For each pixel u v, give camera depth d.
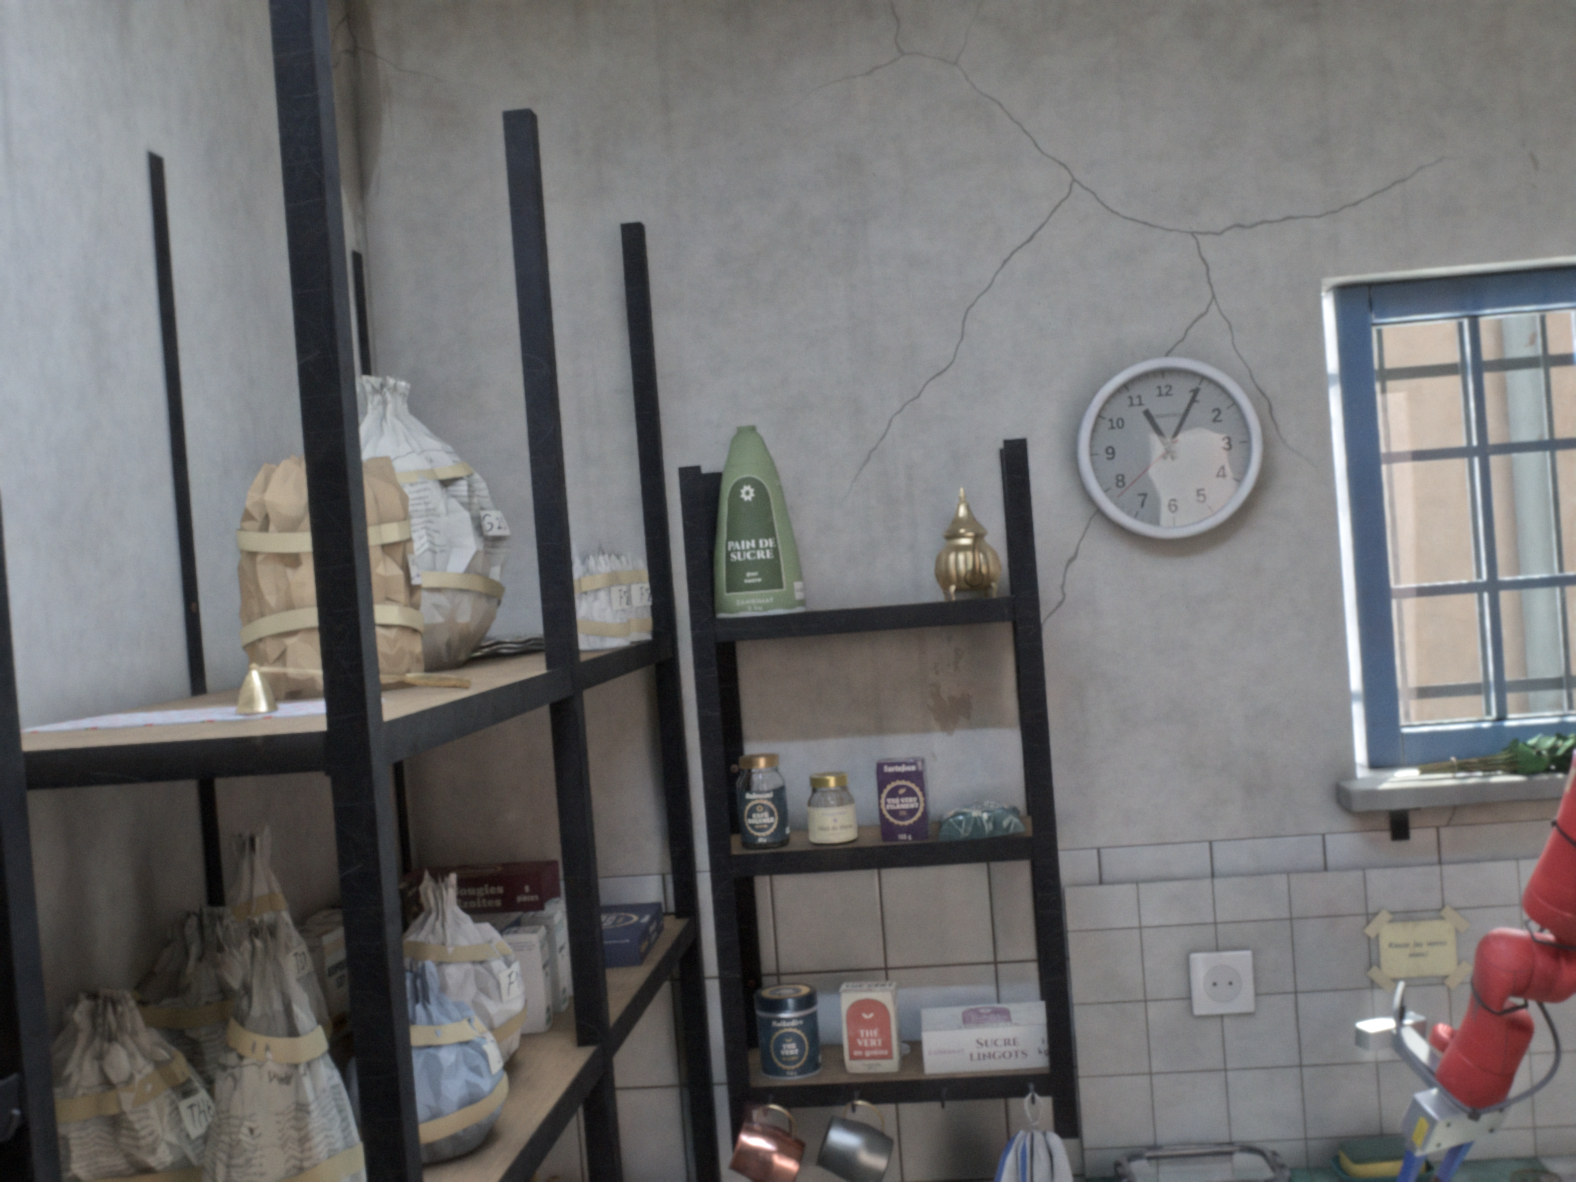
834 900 2.308
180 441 1.722
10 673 0.999
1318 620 2.233
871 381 2.286
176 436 1.714
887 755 2.296
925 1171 2.305
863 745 2.299
